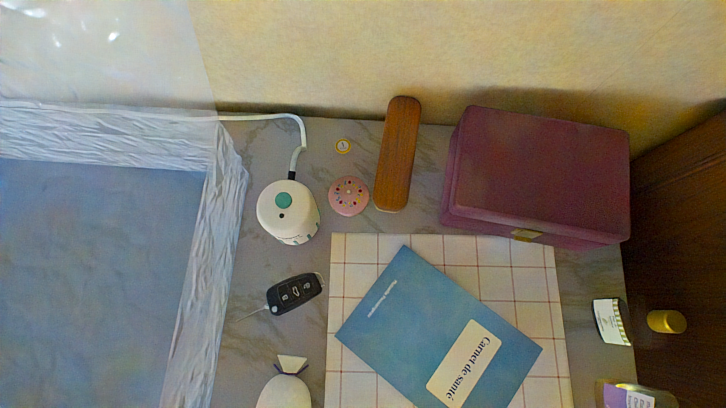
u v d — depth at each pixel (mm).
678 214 523
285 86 526
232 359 463
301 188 420
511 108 536
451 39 412
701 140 495
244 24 414
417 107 516
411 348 456
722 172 462
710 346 462
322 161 538
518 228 447
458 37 409
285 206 408
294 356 458
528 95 502
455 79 481
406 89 510
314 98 550
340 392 450
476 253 497
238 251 502
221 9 395
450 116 570
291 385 436
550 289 482
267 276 492
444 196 496
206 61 484
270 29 419
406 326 464
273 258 498
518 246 496
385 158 494
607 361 457
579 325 470
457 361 450
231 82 526
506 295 481
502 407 434
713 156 472
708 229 476
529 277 487
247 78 514
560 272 489
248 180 531
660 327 369
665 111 514
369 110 571
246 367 460
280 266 495
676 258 521
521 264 492
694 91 468
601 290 481
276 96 553
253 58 471
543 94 498
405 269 484
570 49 413
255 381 455
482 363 448
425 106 548
